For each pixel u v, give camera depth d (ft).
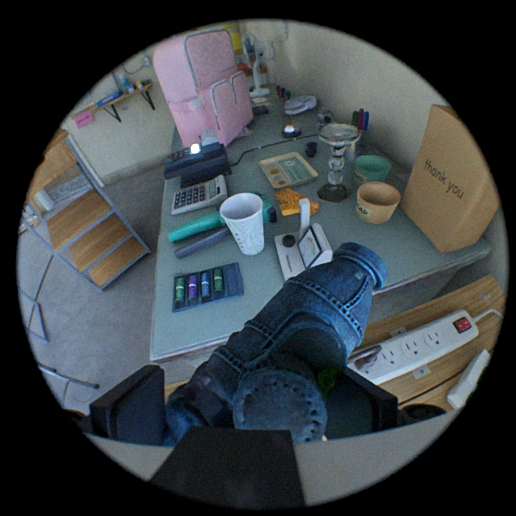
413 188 1.374
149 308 4.350
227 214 1.361
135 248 5.259
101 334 4.123
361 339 0.373
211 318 1.250
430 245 1.323
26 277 5.769
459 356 0.959
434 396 0.881
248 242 1.373
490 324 1.005
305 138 2.510
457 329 0.946
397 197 1.414
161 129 7.565
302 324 0.264
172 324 1.262
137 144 7.712
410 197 1.429
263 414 0.193
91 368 3.689
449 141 0.971
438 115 0.970
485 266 1.359
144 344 3.871
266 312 0.380
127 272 5.085
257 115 3.293
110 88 5.958
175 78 2.012
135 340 3.945
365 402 0.182
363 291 0.380
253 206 1.390
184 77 1.995
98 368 3.676
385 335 1.103
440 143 1.039
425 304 1.163
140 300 4.509
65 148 3.040
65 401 3.293
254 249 1.449
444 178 1.094
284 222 1.654
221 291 1.320
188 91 2.118
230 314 1.248
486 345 0.946
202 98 2.185
